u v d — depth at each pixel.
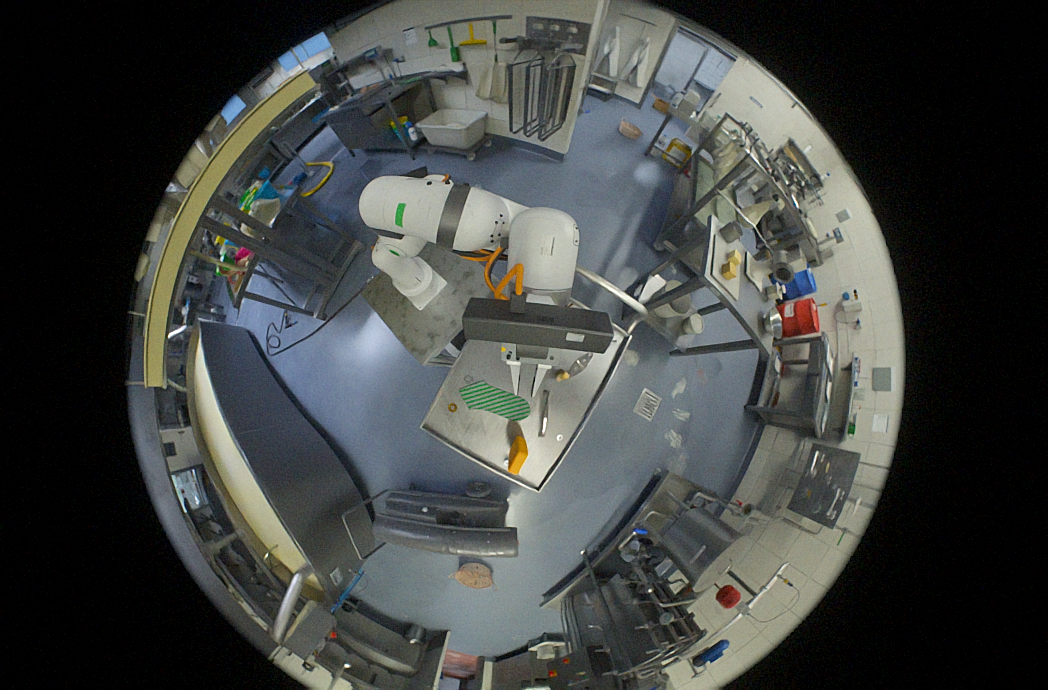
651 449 1.407
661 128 1.044
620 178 1.501
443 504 1.145
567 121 1.008
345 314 1.441
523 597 1.341
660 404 1.421
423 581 1.343
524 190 1.484
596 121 1.552
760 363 1.436
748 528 0.838
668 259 1.028
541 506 1.390
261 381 1.090
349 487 1.182
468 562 1.363
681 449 1.406
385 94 0.623
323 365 1.425
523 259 0.203
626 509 1.387
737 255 0.523
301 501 0.726
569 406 0.625
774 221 1.133
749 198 1.276
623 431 1.413
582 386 0.627
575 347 0.181
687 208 0.974
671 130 1.584
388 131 1.158
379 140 1.207
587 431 1.413
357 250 1.380
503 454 0.619
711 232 0.593
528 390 0.626
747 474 1.238
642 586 0.723
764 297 0.585
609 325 0.171
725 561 0.465
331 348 1.430
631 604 0.645
